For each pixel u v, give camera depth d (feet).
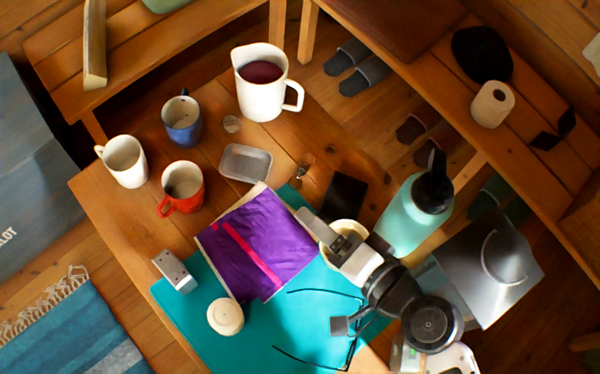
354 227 2.811
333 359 2.722
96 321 4.774
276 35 5.644
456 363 1.652
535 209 3.941
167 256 2.669
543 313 4.977
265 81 3.102
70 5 4.625
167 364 4.665
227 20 4.614
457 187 5.008
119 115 5.788
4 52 4.179
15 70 4.089
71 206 4.856
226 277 2.880
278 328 2.786
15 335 4.654
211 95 3.404
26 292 4.860
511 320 4.946
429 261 2.351
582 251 3.713
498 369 4.721
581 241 3.657
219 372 2.667
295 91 3.441
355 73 6.106
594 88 4.028
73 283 4.933
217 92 3.415
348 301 2.864
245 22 6.436
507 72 4.333
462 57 4.404
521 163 4.074
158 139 3.251
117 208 3.044
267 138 3.282
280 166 3.204
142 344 4.732
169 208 3.060
